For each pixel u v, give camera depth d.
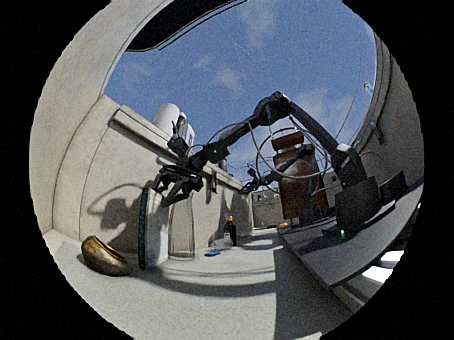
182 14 0.507
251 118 0.364
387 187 0.090
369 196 0.112
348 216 0.143
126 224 0.223
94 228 0.137
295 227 0.487
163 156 0.407
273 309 0.051
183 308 0.056
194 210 0.465
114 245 0.166
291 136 0.969
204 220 0.494
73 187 0.115
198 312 0.053
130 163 0.287
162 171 0.343
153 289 0.078
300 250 0.132
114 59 0.120
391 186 0.080
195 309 0.058
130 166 0.285
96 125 0.195
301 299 0.052
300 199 0.788
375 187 0.108
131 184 0.275
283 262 0.188
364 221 0.093
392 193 0.072
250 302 0.072
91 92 0.122
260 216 1.632
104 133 0.221
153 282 0.096
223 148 0.396
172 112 0.538
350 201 0.148
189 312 0.050
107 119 0.229
